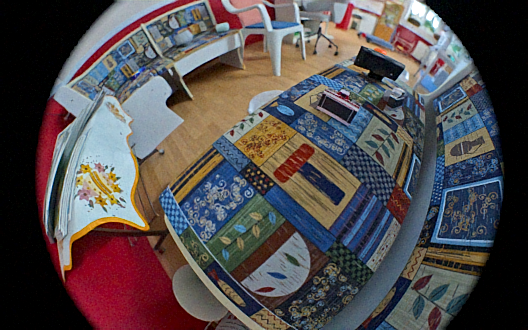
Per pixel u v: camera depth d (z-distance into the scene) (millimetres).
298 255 166
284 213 187
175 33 584
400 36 1364
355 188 191
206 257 173
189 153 775
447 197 109
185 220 195
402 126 233
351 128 232
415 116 249
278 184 202
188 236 185
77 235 69
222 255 173
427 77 864
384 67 252
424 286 65
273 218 186
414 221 246
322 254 163
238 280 159
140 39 415
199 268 180
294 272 158
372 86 289
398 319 59
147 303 250
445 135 161
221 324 287
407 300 72
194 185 214
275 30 659
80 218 83
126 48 380
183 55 590
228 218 190
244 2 551
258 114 261
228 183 209
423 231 129
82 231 79
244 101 907
